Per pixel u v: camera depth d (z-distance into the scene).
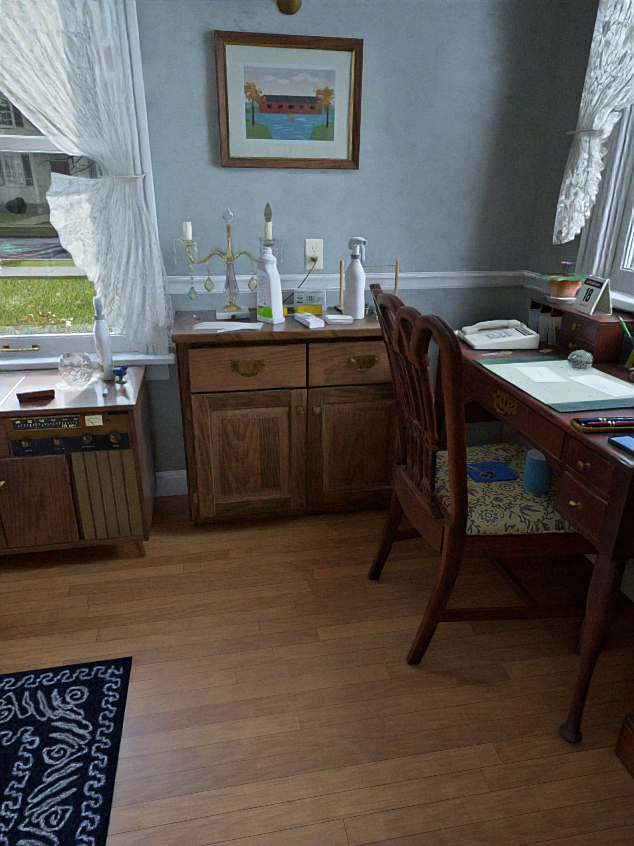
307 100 2.043
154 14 1.884
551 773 1.361
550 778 1.350
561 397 1.471
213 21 1.920
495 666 1.652
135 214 2.077
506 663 1.663
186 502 2.467
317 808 1.277
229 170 2.092
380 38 2.026
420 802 1.293
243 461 2.125
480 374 1.774
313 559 2.104
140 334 2.126
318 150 2.110
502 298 2.474
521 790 1.322
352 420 2.144
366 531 2.276
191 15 1.903
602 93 1.741
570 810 1.284
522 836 1.232
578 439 1.283
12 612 1.838
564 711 1.518
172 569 2.043
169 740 1.426
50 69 1.778
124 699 1.530
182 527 2.289
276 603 1.883
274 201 2.159
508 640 1.746
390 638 1.746
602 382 1.580
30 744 1.410
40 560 2.086
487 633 1.771
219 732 1.447
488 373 1.674
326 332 1.971
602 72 1.739
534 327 2.068
